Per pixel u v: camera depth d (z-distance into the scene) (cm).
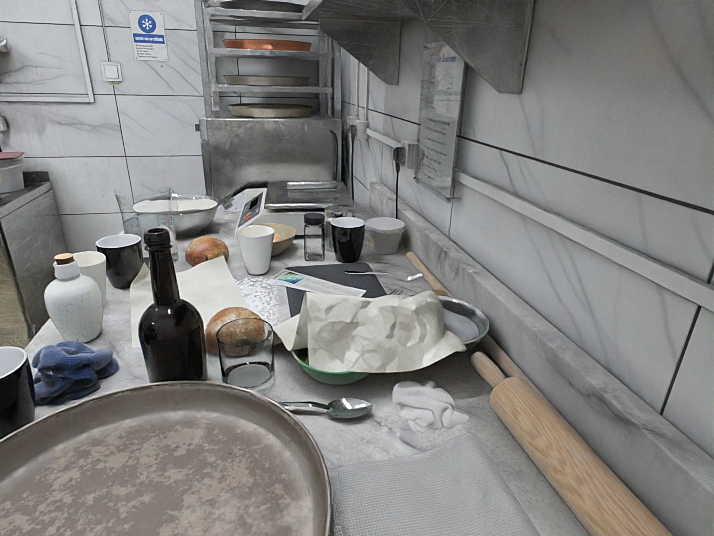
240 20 211.0
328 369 63.6
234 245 120.8
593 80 57.0
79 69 214.4
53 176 229.5
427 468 52.5
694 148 44.5
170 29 216.3
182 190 245.8
